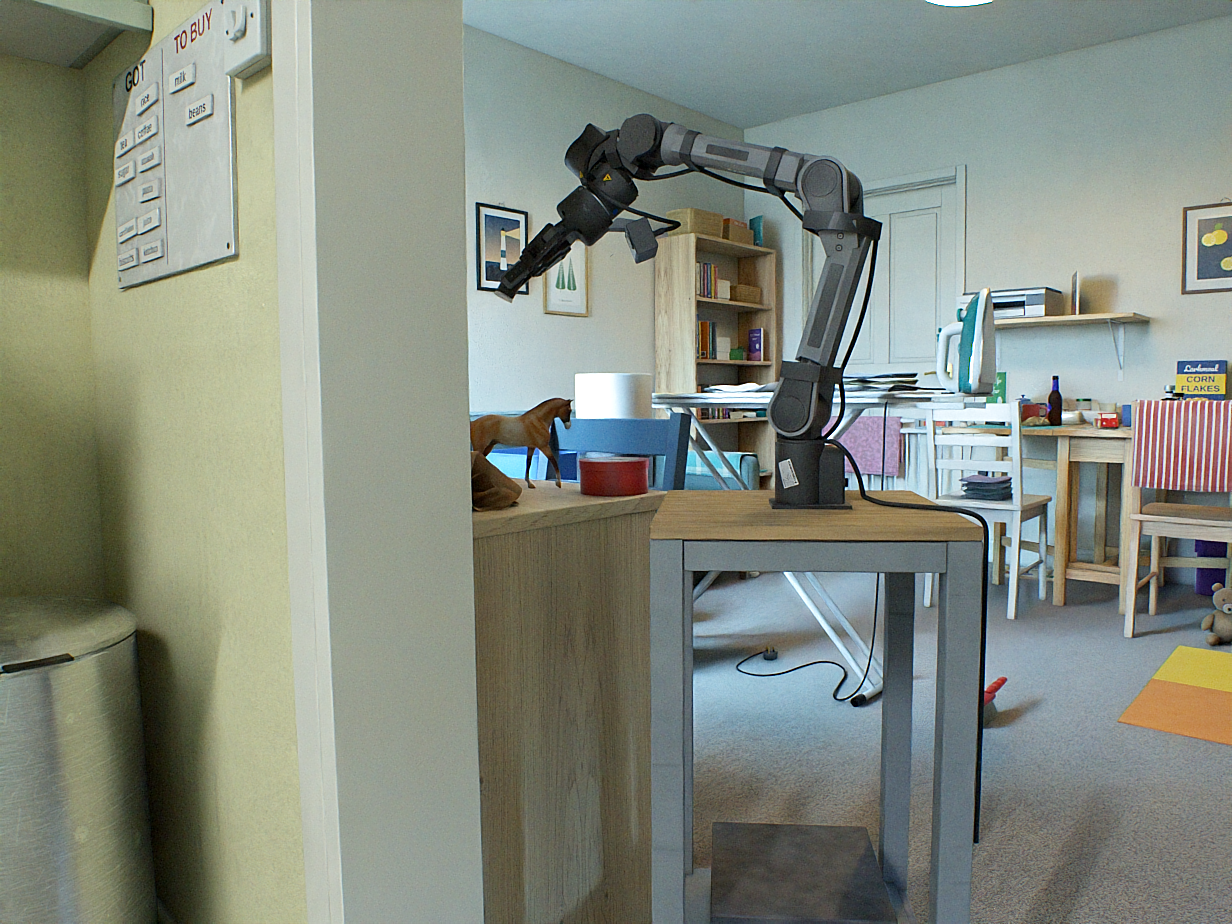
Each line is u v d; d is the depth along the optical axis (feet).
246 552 3.288
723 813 6.025
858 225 3.398
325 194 2.712
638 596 4.438
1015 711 7.853
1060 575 11.657
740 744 7.226
